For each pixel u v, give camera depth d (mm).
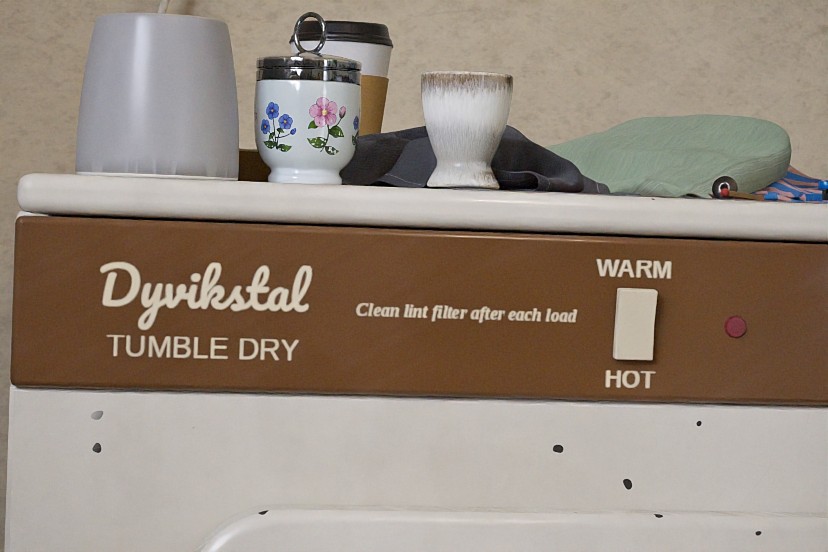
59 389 1020
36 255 1010
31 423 1016
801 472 1078
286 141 1097
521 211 1048
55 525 1020
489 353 1046
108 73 1057
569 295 1052
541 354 1050
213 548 1007
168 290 1020
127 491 1025
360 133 1303
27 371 1011
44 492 1018
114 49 1057
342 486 1041
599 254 1053
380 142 1226
